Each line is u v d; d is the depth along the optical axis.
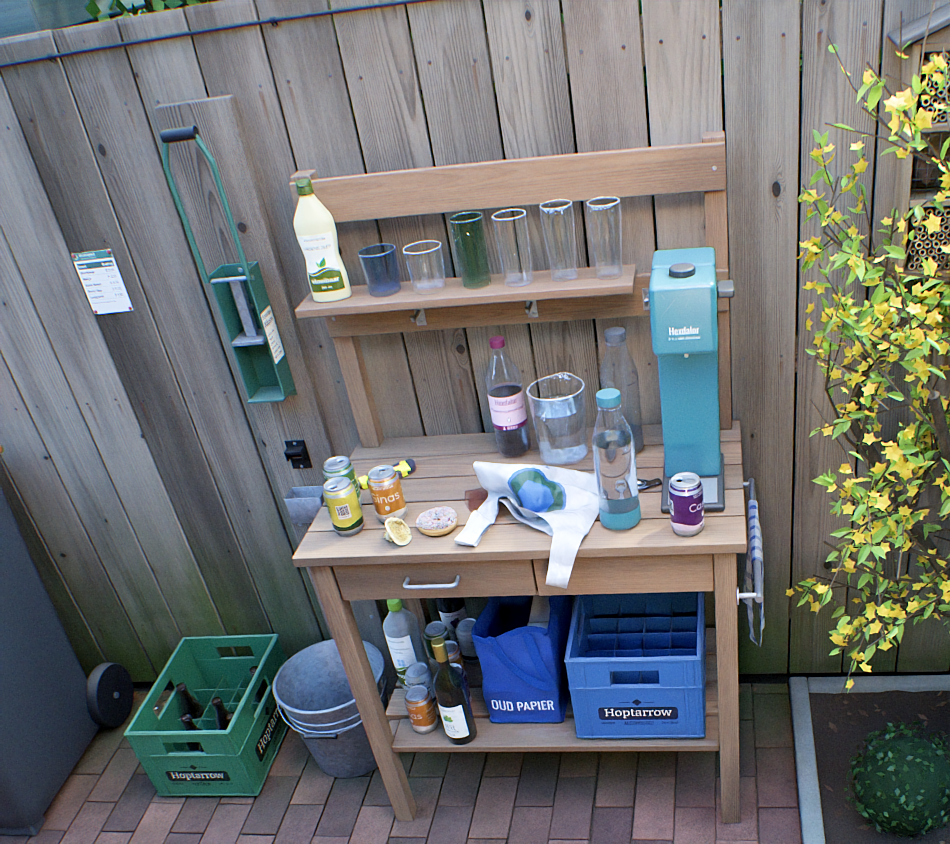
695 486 1.851
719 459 2.026
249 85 1.922
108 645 2.970
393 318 2.124
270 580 2.748
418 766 2.701
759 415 2.295
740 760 2.598
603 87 1.876
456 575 2.023
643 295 2.041
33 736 2.587
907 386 2.214
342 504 1.991
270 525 2.625
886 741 2.289
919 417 1.921
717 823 2.442
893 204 1.959
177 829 2.603
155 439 2.483
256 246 2.107
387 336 2.251
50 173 2.065
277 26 1.849
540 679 2.296
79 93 1.952
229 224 1.995
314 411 2.358
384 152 1.989
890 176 1.931
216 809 2.648
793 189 1.966
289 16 1.828
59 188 2.085
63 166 2.053
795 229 2.017
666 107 1.889
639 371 2.253
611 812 2.504
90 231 2.144
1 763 2.462
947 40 1.685
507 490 2.055
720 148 1.844
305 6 1.823
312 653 2.707
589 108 1.903
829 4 1.748
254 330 2.182
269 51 1.880
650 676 2.364
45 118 1.990
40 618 2.612
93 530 2.690
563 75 1.867
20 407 2.454
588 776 2.613
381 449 2.343
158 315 2.262
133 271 2.197
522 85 1.885
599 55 1.840
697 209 2.010
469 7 1.804
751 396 2.266
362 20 1.832
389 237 2.103
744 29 1.789
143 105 1.969
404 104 1.926
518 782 2.625
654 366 2.242
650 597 2.534
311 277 2.000
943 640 2.669
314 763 2.750
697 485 1.854
